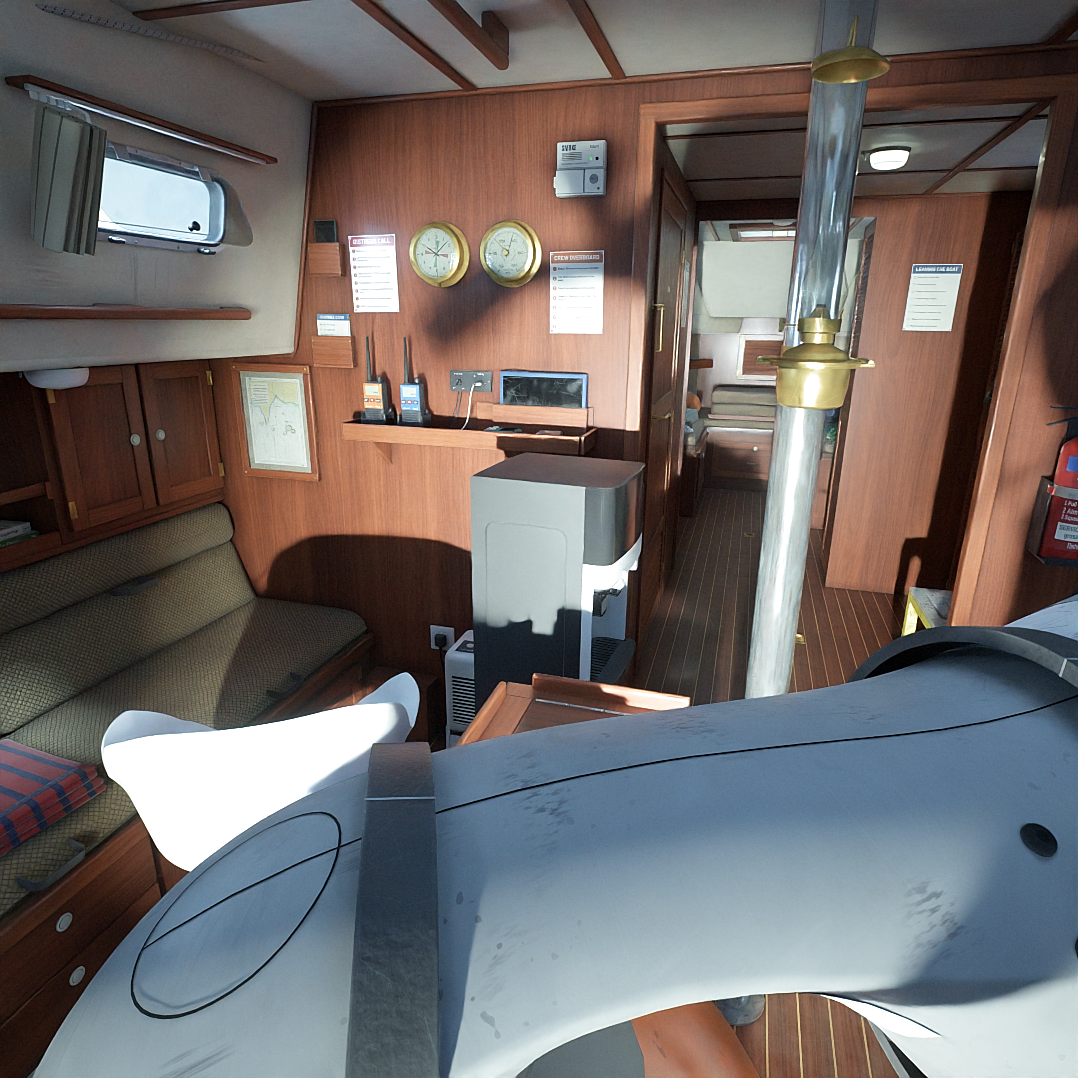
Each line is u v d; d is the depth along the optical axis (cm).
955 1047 12.1
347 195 198.0
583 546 143.7
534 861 12.2
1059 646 15.6
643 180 174.3
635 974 10.9
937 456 345.9
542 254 187.4
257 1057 10.5
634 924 11.3
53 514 182.1
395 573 229.4
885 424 348.4
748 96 163.1
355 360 211.1
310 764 113.0
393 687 153.7
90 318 141.6
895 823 12.8
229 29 144.4
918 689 16.8
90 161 123.7
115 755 108.6
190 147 158.7
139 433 202.1
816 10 132.0
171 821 113.8
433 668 235.9
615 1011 10.6
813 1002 147.2
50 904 129.5
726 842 12.3
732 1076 15.8
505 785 13.8
